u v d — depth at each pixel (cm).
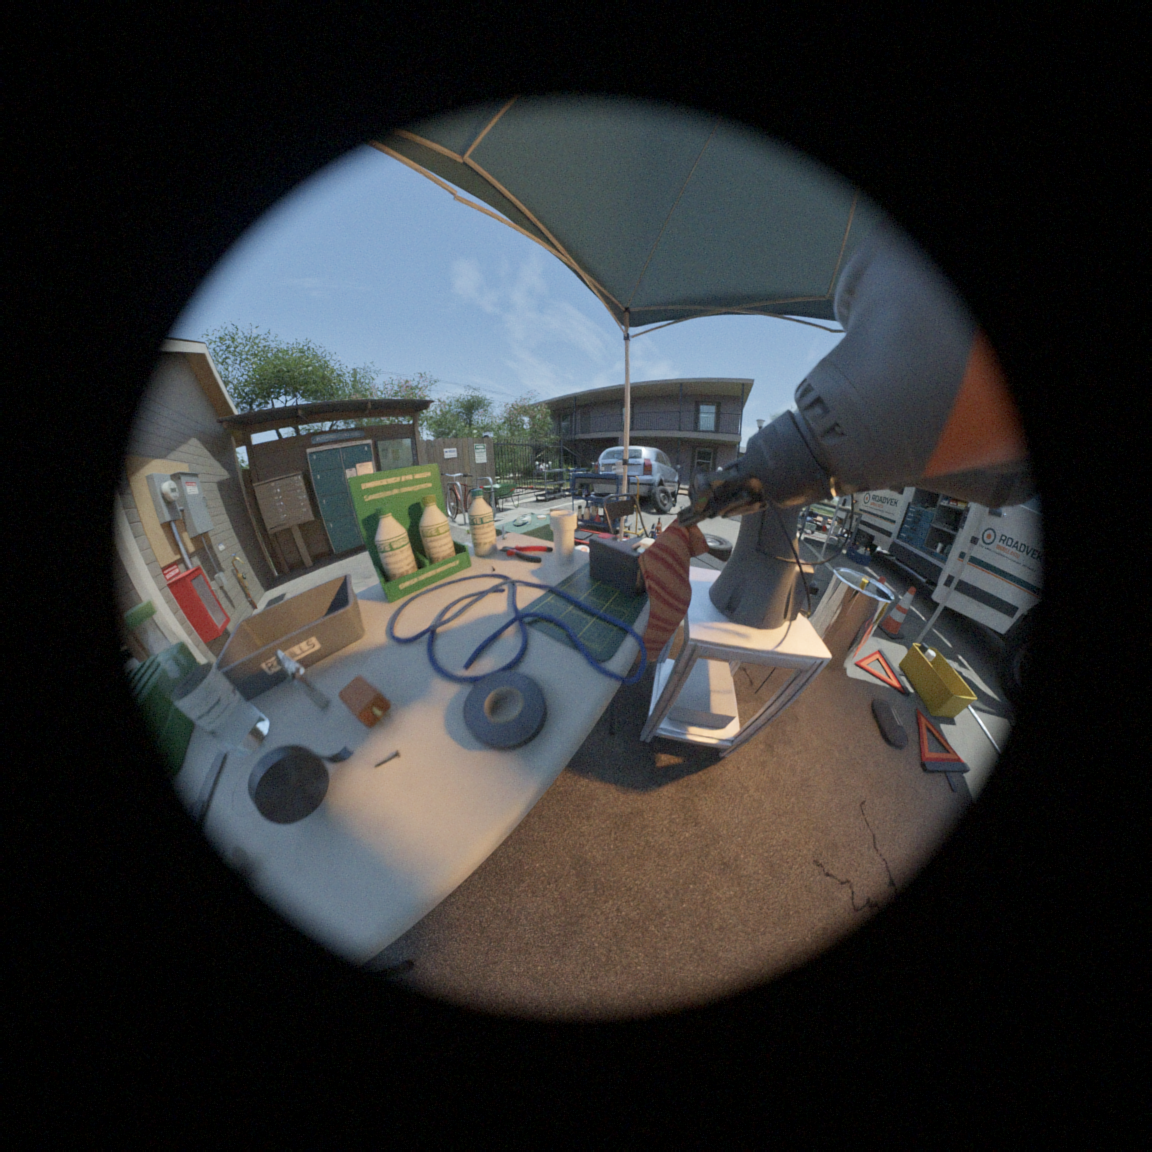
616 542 41.3
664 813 42.6
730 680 66.4
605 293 89.0
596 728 75.3
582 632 31.3
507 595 40.6
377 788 9.4
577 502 553.4
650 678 97.4
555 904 18.9
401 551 37.3
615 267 72.9
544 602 38.3
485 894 19.0
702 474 16.3
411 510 43.6
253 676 10.1
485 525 54.6
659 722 58.2
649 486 433.1
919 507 102.9
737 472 15.0
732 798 41.4
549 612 35.7
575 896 21.2
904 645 64.4
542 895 21.1
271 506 134.7
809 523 277.3
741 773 48.6
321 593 28.1
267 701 10.6
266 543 153.2
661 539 28.3
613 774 57.5
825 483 9.3
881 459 5.2
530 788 12.8
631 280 84.4
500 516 421.3
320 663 19.4
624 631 31.3
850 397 5.2
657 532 297.9
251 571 111.0
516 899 19.2
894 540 149.0
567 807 47.0
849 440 6.3
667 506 433.9
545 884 24.2
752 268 47.6
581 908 17.9
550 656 27.3
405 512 42.5
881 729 33.6
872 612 56.7
